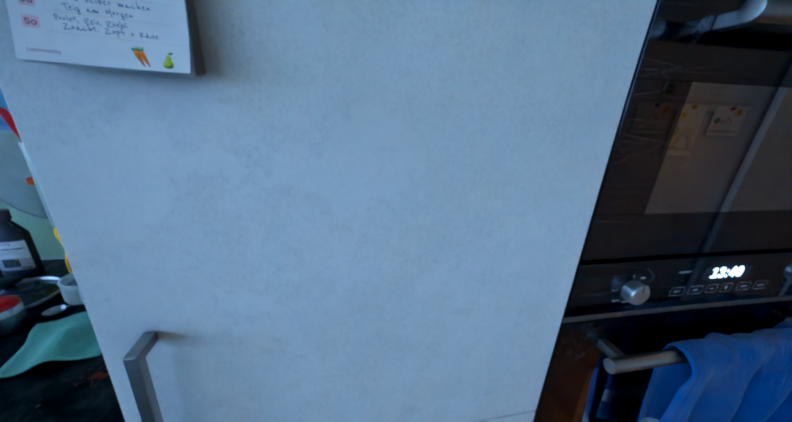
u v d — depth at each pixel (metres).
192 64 0.245
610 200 0.420
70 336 0.590
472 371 0.480
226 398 0.398
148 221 0.304
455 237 0.387
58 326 0.630
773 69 0.400
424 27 0.296
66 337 0.585
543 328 0.481
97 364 0.557
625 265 0.470
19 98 0.253
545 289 0.452
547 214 0.405
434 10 0.293
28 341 0.596
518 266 0.425
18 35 0.220
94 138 0.271
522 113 0.348
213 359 0.374
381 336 0.417
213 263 0.332
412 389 0.466
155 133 0.279
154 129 0.278
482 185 0.369
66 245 0.296
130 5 0.230
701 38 0.363
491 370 0.489
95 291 0.317
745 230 0.499
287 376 0.407
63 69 0.252
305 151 0.312
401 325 0.418
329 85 0.296
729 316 0.573
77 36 0.227
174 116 0.278
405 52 0.300
